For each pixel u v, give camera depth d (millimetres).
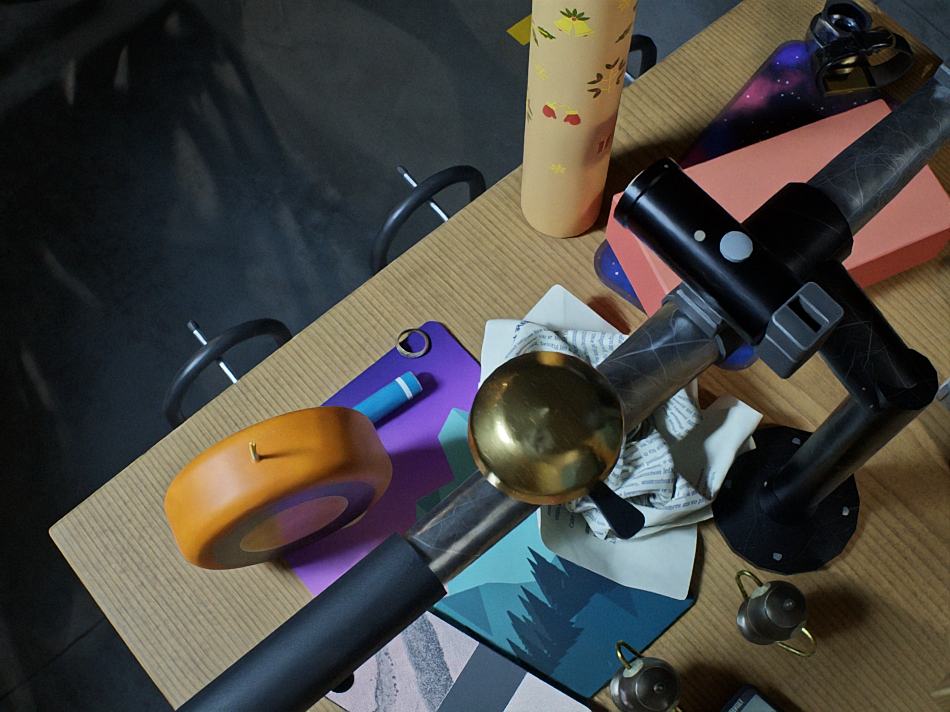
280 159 1746
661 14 1846
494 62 1811
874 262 613
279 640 369
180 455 626
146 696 1410
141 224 1706
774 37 736
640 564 585
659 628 575
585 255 670
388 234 800
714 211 375
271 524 528
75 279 1671
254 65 1827
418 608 378
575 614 580
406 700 556
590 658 570
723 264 367
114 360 1612
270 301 1643
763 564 583
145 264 1677
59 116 1801
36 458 1552
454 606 584
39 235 1706
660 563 584
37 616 1457
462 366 640
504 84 1792
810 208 422
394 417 629
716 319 392
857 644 569
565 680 566
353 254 1671
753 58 729
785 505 571
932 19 1835
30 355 1620
